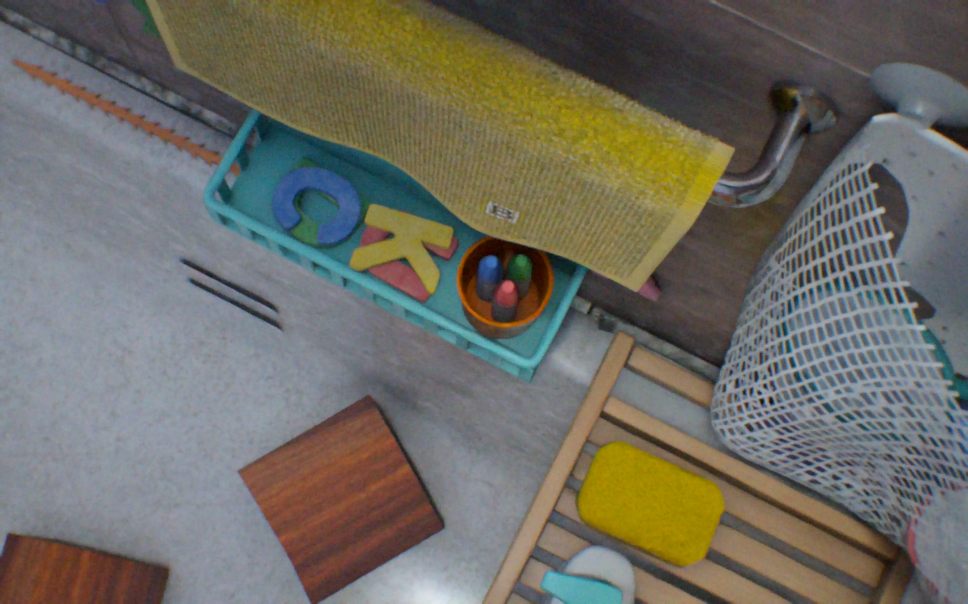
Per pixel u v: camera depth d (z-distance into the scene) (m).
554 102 0.623
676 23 0.631
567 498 1.082
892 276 0.774
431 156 0.731
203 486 1.490
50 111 1.165
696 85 0.678
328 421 1.416
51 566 1.391
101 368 1.517
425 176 0.770
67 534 1.476
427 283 0.999
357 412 1.419
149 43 1.065
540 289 0.996
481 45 0.630
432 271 1.001
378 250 1.004
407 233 1.007
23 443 1.497
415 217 1.011
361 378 1.465
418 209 1.028
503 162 0.680
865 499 0.870
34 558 1.392
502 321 0.989
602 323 1.104
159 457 1.496
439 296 1.013
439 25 0.631
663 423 1.079
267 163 1.035
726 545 1.075
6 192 1.469
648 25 0.646
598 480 1.056
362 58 0.647
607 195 0.655
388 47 0.636
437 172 0.747
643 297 1.040
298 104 0.758
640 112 0.628
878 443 0.711
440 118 0.670
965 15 0.516
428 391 1.387
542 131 0.632
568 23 0.684
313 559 1.393
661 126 0.624
